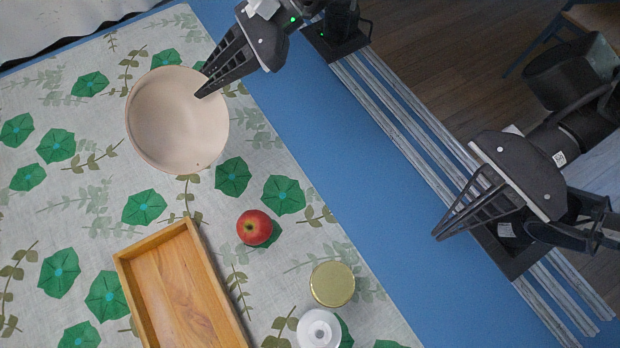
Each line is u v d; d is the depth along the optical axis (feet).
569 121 1.168
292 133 2.475
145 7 2.970
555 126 1.208
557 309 1.972
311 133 2.476
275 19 1.375
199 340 1.861
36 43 2.750
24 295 1.985
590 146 1.166
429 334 1.916
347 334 1.912
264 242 2.132
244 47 1.446
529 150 1.228
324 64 2.753
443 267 2.075
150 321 1.892
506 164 1.252
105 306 1.965
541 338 1.906
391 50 6.540
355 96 2.600
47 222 2.177
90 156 2.383
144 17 2.977
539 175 1.218
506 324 1.938
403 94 2.568
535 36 6.736
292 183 2.304
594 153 5.605
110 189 2.278
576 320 1.904
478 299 1.996
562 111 1.068
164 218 2.194
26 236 2.137
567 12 4.934
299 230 2.166
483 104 6.014
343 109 2.567
